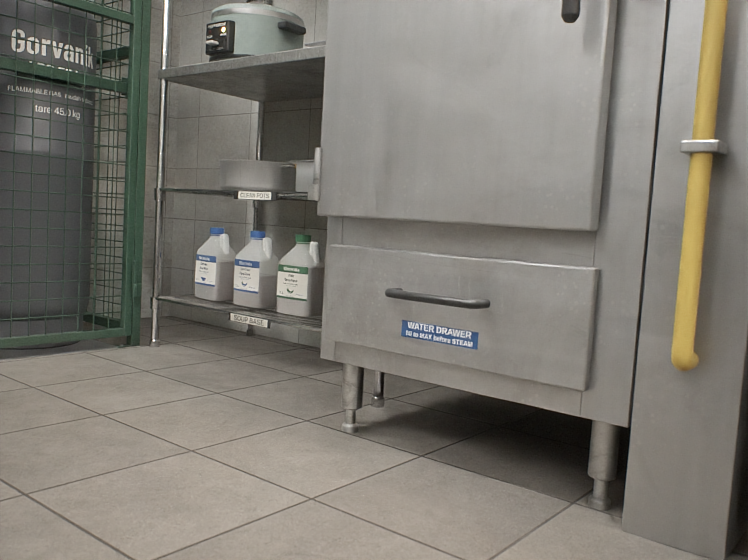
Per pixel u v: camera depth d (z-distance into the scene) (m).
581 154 1.043
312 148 2.372
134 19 2.107
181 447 1.295
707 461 0.968
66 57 2.020
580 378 1.076
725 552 0.962
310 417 1.542
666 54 0.988
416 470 1.250
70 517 0.978
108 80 2.099
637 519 1.030
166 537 0.936
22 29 1.946
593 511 1.113
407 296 1.217
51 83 1.942
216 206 2.692
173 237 2.866
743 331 0.936
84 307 2.186
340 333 1.379
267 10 2.033
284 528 0.985
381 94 1.272
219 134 2.670
